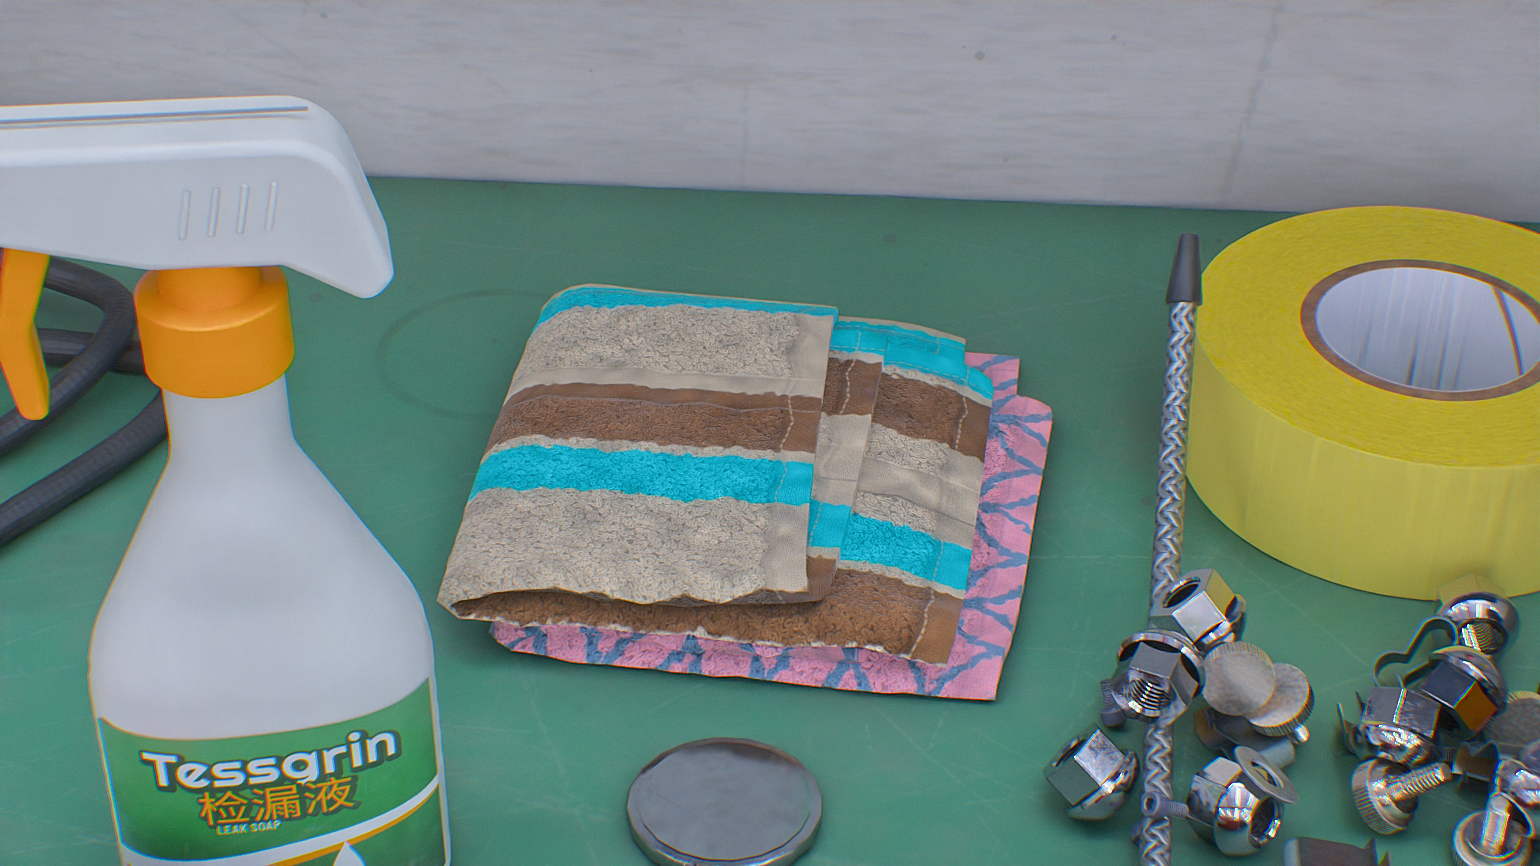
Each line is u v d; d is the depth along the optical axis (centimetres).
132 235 55.8
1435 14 92.0
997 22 93.3
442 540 80.4
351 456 83.9
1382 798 69.5
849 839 70.2
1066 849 69.9
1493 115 94.1
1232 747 72.6
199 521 60.0
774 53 94.6
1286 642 76.8
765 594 73.2
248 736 62.4
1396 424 77.1
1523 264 84.2
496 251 93.8
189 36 95.7
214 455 59.3
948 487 79.6
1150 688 71.1
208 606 61.0
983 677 74.2
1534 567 78.0
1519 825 68.4
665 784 71.0
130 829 64.6
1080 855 69.7
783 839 69.3
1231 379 78.9
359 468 83.3
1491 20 91.9
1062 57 93.9
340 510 62.1
